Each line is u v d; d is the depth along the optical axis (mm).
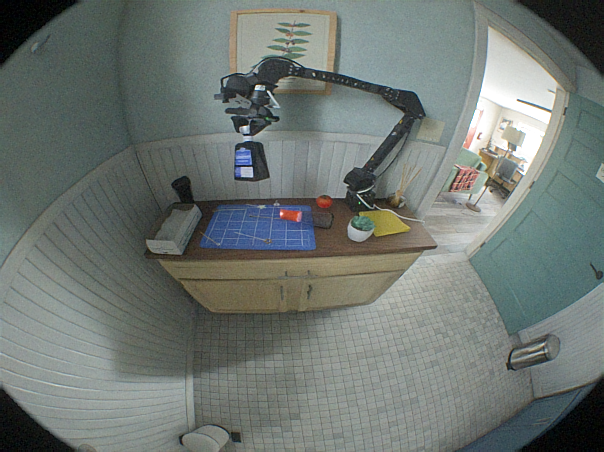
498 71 1109
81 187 377
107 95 365
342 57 440
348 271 770
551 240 757
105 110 391
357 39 378
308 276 708
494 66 1019
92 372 251
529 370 571
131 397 322
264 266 694
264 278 767
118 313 491
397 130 592
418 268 1562
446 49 354
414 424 529
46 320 201
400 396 733
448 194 2680
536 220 896
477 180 2238
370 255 713
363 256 710
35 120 154
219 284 783
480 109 3740
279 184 842
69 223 348
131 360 447
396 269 812
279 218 763
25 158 171
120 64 324
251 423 602
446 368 843
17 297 141
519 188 1049
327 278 807
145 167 693
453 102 546
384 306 1285
